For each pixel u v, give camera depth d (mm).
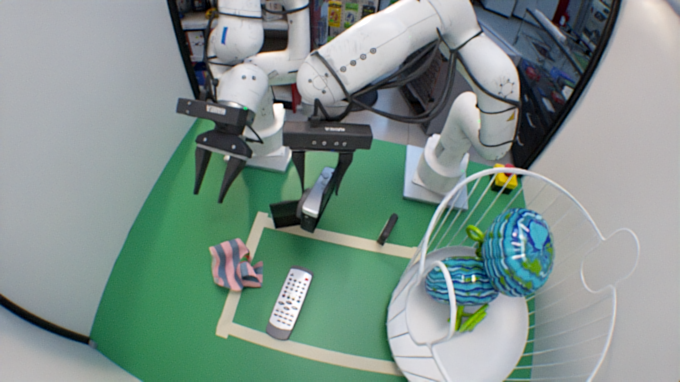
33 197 319
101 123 488
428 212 732
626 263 297
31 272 305
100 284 540
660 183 222
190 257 632
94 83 432
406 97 2106
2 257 218
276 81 620
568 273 484
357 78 350
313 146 395
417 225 710
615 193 369
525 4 3755
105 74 456
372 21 322
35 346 200
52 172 367
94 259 519
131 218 658
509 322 554
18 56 191
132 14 463
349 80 352
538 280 385
